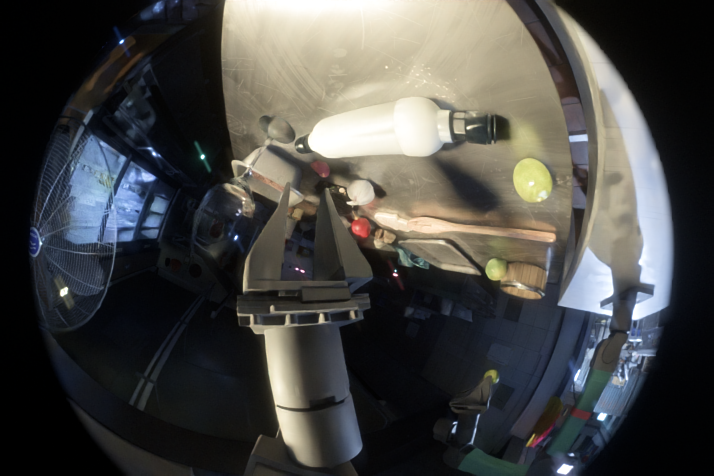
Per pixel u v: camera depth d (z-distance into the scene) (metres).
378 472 0.708
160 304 1.596
